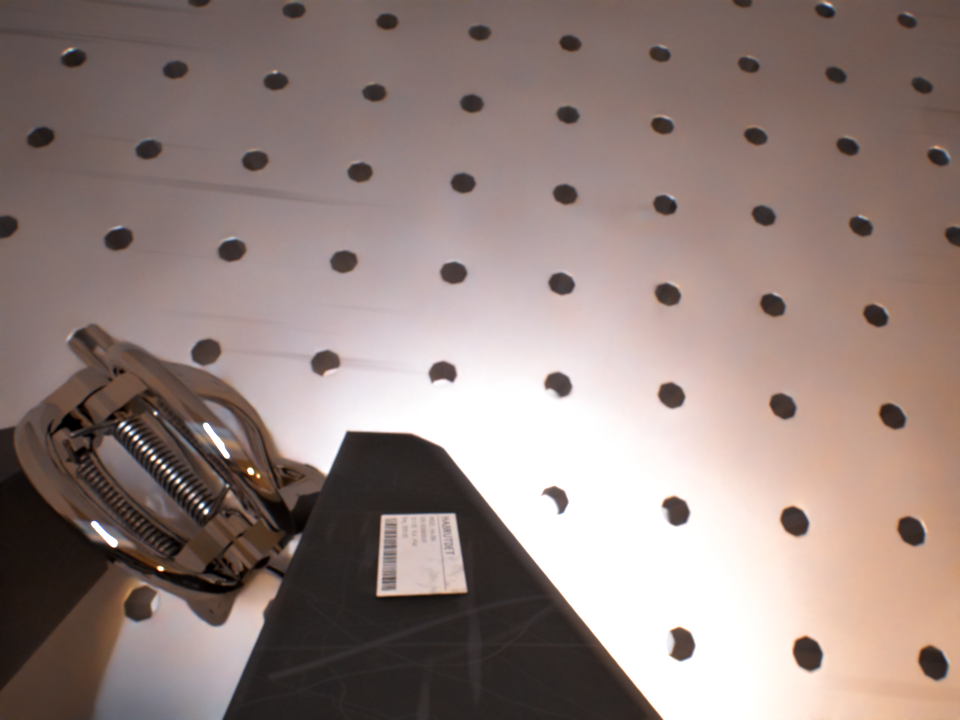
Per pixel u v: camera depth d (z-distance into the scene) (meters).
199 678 0.113
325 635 0.054
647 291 0.149
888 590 0.128
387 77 0.166
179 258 0.142
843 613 0.126
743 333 0.146
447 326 0.141
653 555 0.127
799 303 0.151
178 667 0.113
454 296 0.144
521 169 0.158
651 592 0.124
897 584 0.128
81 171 0.148
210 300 0.139
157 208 0.146
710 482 0.133
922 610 0.127
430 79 0.166
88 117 0.154
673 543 0.128
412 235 0.149
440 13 0.175
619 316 0.146
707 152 0.165
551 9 0.179
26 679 0.111
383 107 0.162
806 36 0.183
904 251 0.158
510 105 0.165
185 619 0.116
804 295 0.152
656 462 0.134
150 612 0.126
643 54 0.176
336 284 0.143
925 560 0.131
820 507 0.133
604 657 0.054
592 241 0.152
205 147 0.153
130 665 0.113
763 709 0.118
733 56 0.178
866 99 0.176
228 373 0.133
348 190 0.152
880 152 0.170
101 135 0.152
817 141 0.169
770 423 0.139
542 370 0.139
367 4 0.174
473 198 0.154
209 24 0.167
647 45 0.177
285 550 0.122
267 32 0.168
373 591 0.060
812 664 0.125
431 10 0.175
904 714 0.120
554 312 0.145
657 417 0.137
